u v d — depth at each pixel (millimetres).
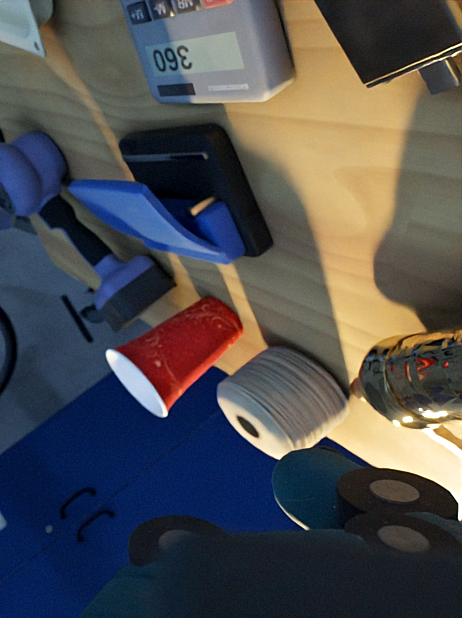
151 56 351
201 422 1685
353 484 120
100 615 83
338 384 447
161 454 1662
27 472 1823
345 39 225
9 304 2649
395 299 336
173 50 331
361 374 325
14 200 600
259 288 454
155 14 323
